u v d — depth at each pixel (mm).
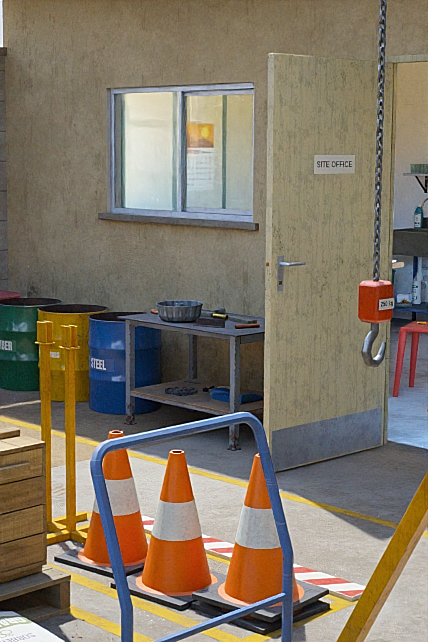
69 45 8106
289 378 5988
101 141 7967
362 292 2536
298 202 5899
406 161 11348
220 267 7306
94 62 7944
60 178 8303
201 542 4402
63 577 4162
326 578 4499
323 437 6207
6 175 8733
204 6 7200
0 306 7970
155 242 7690
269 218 5799
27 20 8399
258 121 6983
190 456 6332
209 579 4420
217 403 6679
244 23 6990
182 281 7549
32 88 8429
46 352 5005
